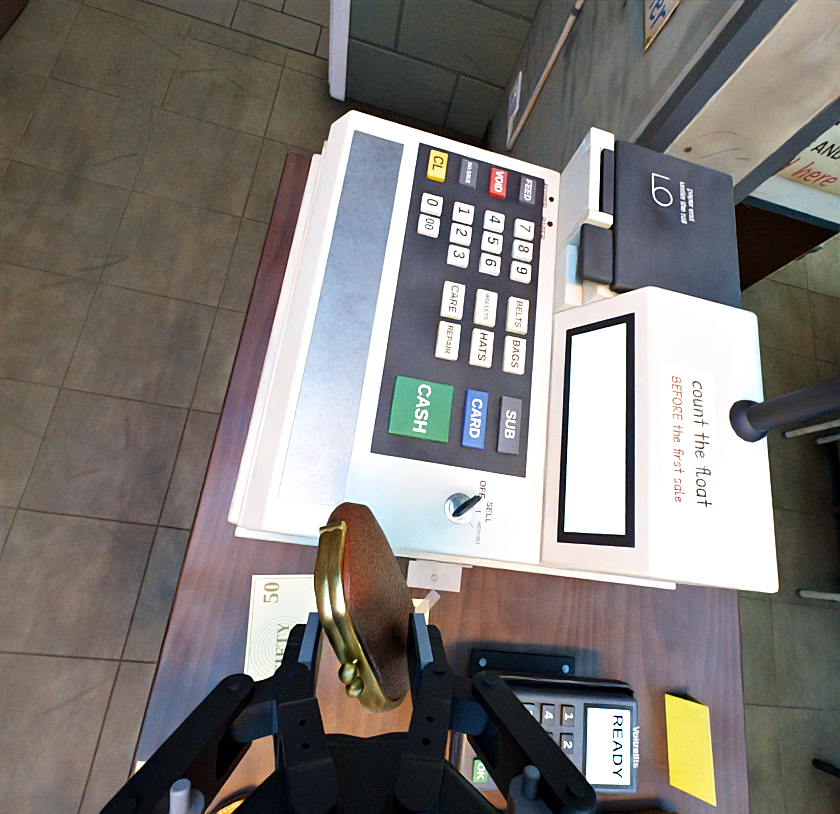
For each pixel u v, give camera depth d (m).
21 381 1.293
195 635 0.453
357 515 0.236
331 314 0.397
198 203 1.536
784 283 2.081
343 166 0.435
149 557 1.261
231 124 1.634
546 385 0.429
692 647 0.570
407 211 0.440
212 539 0.477
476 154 0.475
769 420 0.351
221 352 1.436
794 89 0.589
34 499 1.231
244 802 0.128
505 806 0.480
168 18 1.679
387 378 0.394
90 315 1.374
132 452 1.312
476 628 0.516
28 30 1.545
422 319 0.415
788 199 1.464
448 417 0.393
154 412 1.350
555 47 1.136
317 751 0.138
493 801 0.478
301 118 1.707
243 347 0.532
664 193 0.444
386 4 1.455
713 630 0.582
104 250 1.429
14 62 1.507
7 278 1.346
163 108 1.589
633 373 0.376
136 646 1.205
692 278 0.426
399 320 0.410
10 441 1.250
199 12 1.716
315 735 0.143
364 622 0.205
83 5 1.613
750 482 0.365
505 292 0.442
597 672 0.535
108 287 1.405
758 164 0.697
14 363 1.298
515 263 0.447
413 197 0.444
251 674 0.455
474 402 0.402
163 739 0.428
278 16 1.794
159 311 1.423
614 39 0.857
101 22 1.614
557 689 0.444
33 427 1.271
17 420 1.266
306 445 0.365
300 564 0.490
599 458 0.375
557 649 0.531
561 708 0.422
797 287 2.095
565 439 0.401
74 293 1.379
